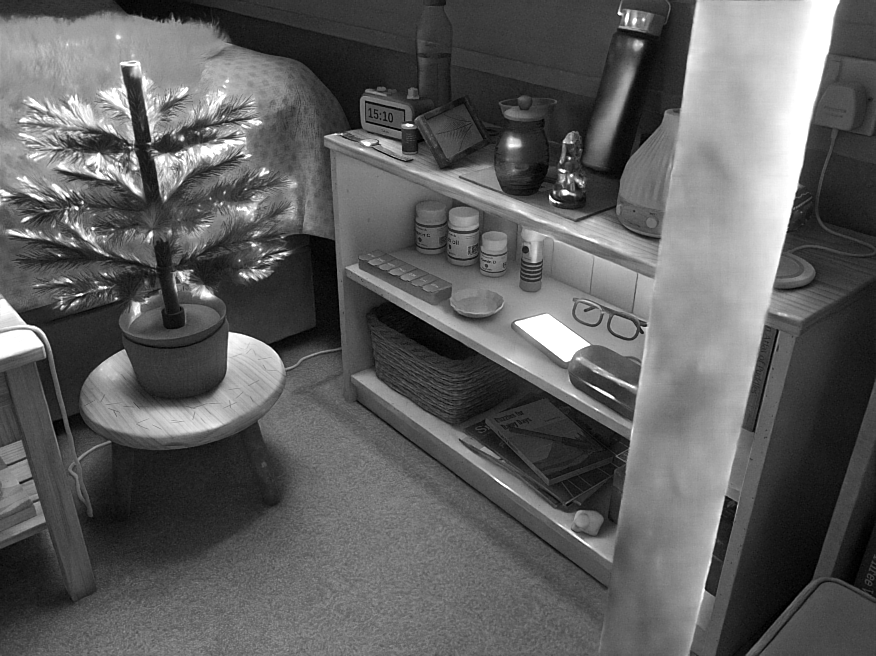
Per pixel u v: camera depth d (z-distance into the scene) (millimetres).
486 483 1441
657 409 204
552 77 1390
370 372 1694
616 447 1437
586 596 1255
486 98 1627
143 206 1247
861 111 1004
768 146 166
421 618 1215
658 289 195
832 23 160
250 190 1210
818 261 980
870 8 967
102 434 1257
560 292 1473
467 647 1170
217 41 1666
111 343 1595
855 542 974
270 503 1425
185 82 1476
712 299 183
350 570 1299
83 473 1507
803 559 1215
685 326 189
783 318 860
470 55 1527
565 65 1369
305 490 1468
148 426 1253
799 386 928
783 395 906
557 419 1489
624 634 242
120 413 1283
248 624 1204
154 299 1373
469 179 1230
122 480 1361
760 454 947
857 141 1037
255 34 2250
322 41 2010
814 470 1085
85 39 1516
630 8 1238
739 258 178
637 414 214
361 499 1448
